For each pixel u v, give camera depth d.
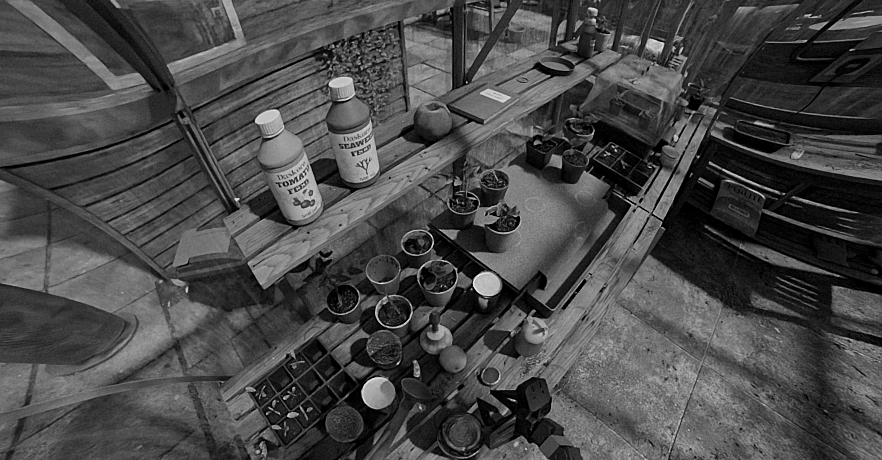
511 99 0.768
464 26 0.748
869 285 1.730
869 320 1.593
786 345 1.485
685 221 2.100
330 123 0.496
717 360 1.438
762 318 1.580
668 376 1.406
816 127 1.507
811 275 1.765
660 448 1.205
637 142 1.277
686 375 1.400
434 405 0.724
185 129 0.431
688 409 1.298
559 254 0.923
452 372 0.750
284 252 0.499
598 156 1.252
